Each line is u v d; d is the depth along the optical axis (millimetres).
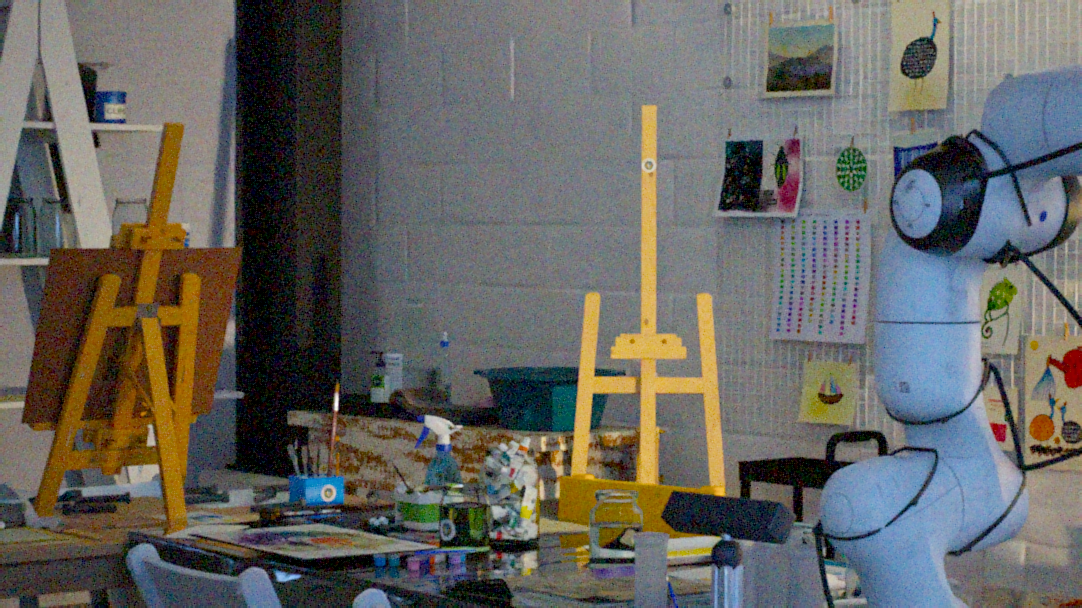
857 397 7025
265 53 8988
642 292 6929
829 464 6745
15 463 8531
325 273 8756
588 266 7995
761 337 7368
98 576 5488
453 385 8583
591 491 5727
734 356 7426
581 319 8025
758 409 7382
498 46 8345
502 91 8334
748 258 7402
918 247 2568
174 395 5932
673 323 7681
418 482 7639
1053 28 6446
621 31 7854
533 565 4948
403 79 8785
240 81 8977
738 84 7428
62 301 5698
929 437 2703
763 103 7338
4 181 8006
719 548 2167
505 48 8316
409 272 8778
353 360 9066
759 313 7370
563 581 4476
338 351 8797
